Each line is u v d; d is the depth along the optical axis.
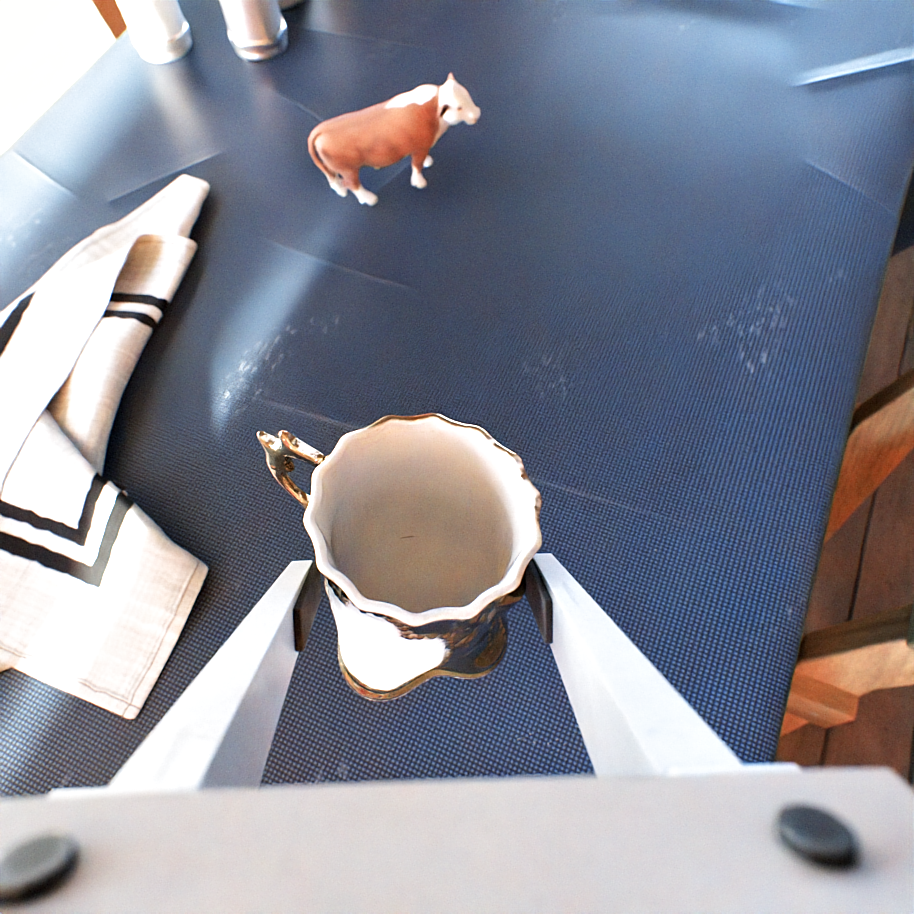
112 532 0.455
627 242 0.568
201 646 0.438
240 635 0.147
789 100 0.631
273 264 0.581
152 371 0.538
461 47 0.696
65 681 0.432
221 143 0.653
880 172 0.581
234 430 0.509
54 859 0.061
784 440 0.476
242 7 0.658
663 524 0.456
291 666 0.165
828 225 0.560
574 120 0.638
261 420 0.512
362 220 0.598
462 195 0.604
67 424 0.504
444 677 0.421
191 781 0.097
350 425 0.505
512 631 0.430
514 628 0.431
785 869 0.060
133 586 0.447
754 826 0.065
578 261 0.562
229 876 0.061
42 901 0.059
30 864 0.060
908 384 0.756
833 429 0.477
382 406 0.511
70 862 0.061
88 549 0.459
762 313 0.527
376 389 0.518
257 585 0.454
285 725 0.414
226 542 0.469
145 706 0.424
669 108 0.637
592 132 0.629
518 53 0.686
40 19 0.739
